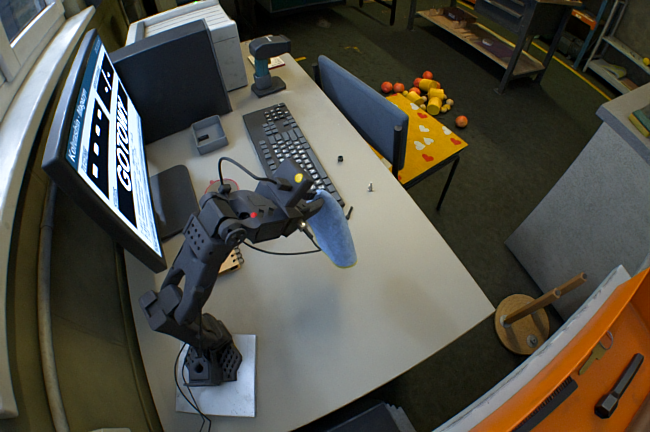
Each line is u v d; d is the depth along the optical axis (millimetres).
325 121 888
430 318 566
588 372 266
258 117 873
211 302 574
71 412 253
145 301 311
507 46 2455
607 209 881
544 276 1292
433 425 1015
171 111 797
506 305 1279
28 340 243
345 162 794
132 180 497
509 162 1831
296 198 288
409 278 615
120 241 393
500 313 1259
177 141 842
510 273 1394
